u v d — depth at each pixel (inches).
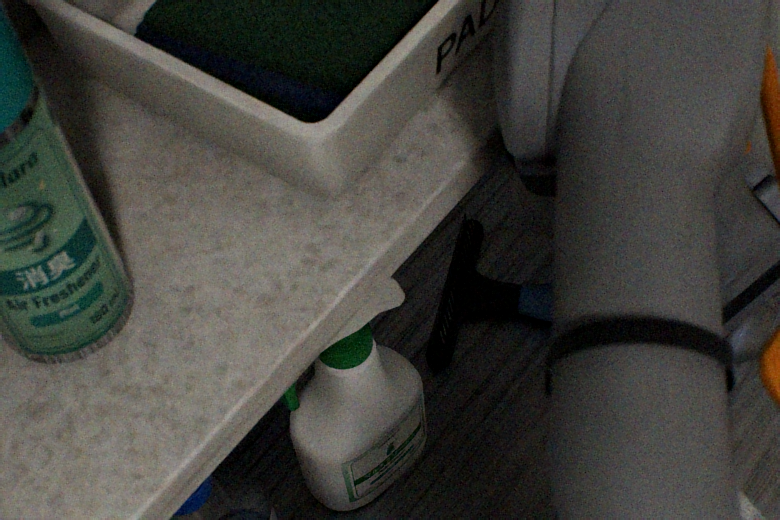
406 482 31.34
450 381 32.88
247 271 16.46
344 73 16.82
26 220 13.49
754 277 20.99
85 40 17.30
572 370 10.15
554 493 9.90
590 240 10.82
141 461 14.99
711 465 9.36
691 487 9.16
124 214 17.21
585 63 11.93
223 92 15.63
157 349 15.89
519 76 12.31
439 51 16.92
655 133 11.36
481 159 17.57
